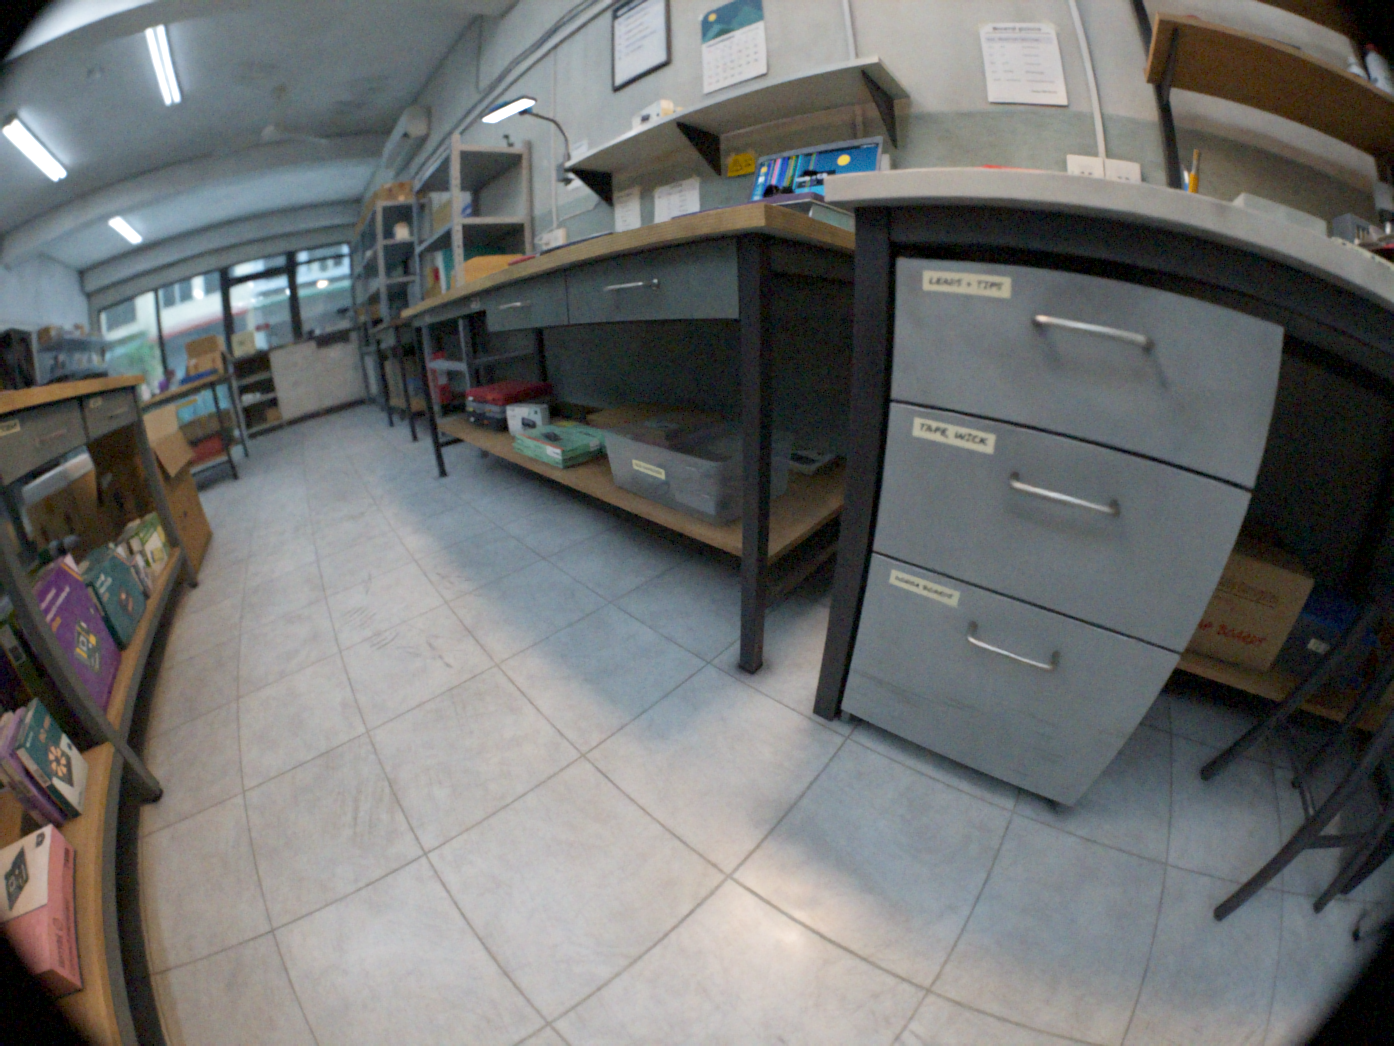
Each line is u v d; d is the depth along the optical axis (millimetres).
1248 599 378
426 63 2105
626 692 781
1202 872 234
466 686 776
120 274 2237
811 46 847
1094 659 371
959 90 686
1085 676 382
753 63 969
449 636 911
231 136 1739
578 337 1966
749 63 977
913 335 427
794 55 890
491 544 1305
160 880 199
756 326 573
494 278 939
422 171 2739
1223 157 331
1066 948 254
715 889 444
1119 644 347
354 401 4286
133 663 444
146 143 1006
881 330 452
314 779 516
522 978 312
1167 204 191
